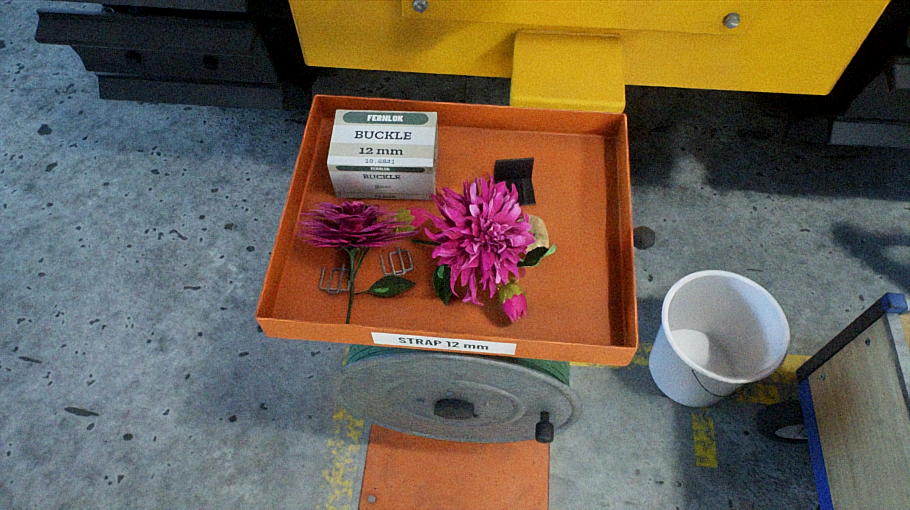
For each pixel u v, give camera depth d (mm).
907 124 1657
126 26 1530
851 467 1213
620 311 786
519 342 725
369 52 1464
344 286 806
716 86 1458
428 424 1303
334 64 1504
